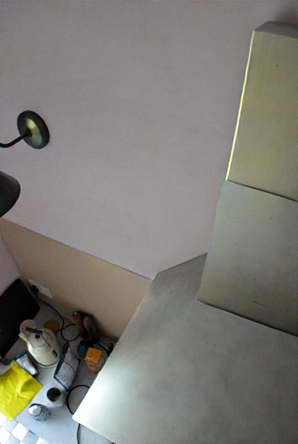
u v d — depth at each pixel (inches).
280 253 17.91
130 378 24.86
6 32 23.05
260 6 14.52
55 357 57.31
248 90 12.57
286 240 17.04
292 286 19.28
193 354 24.26
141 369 24.88
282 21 14.55
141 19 18.06
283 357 22.43
